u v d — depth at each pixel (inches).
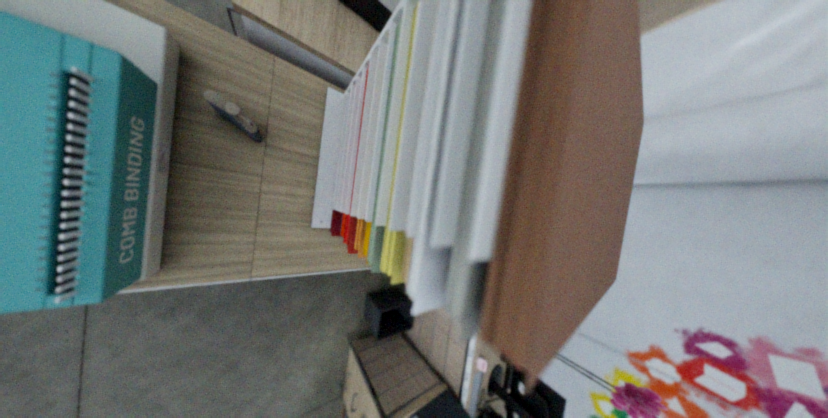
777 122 64.35
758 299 80.53
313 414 59.62
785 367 75.14
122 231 11.20
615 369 111.47
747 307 82.24
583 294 8.80
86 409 34.06
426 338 59.26
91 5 11.03
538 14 5.45
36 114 8.74
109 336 34.68
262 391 50.44
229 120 16.05
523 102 5.56
